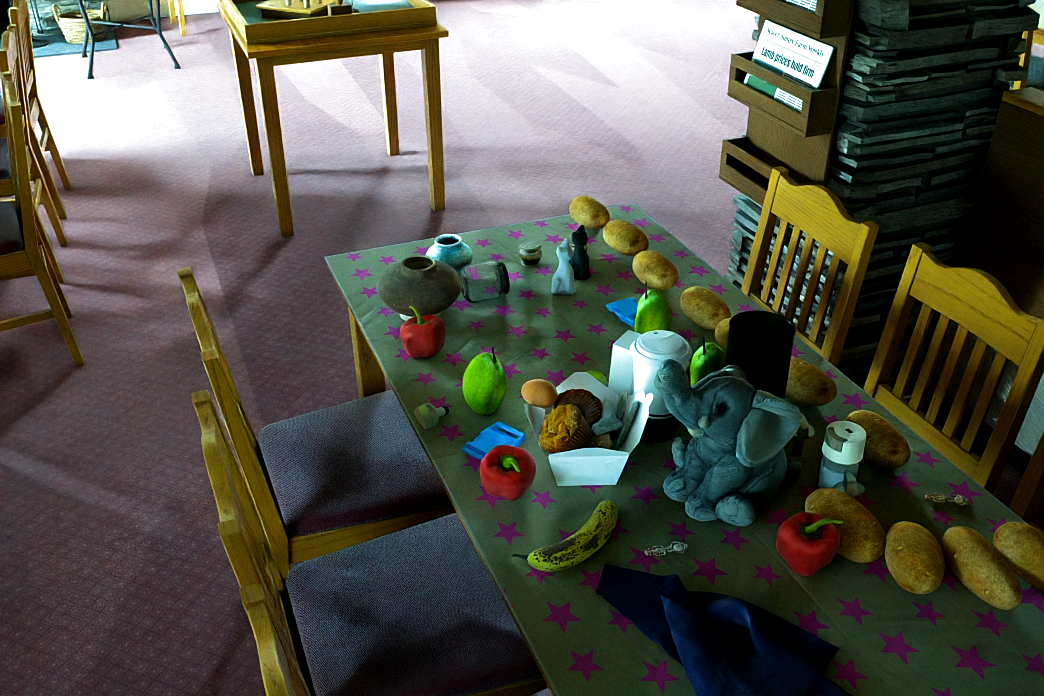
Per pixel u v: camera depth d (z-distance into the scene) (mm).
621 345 1656
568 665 1272
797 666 1255
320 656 1661
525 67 5986
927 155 2598
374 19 3835
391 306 1945
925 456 1626
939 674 1256
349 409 2241
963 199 2752
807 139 2630
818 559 1362
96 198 4384
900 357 2973
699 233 4054
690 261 2212
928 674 1257
